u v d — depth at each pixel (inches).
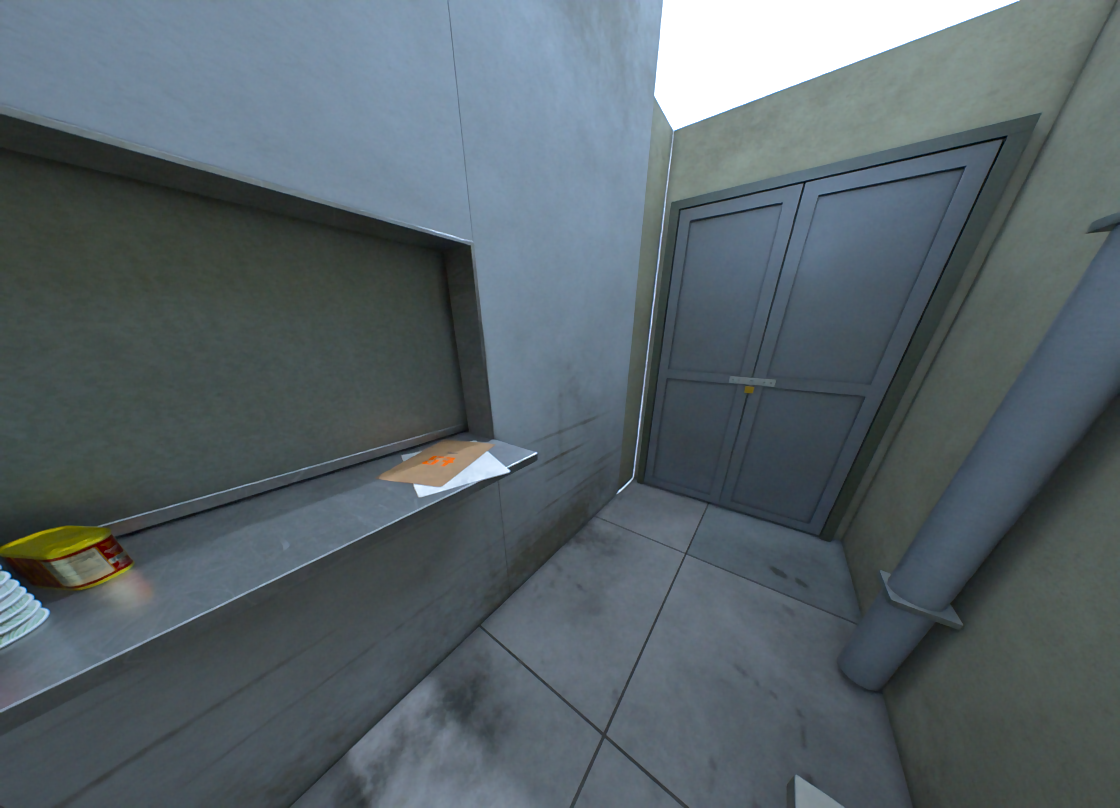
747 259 57.22
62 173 15.45
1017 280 34.81
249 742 24.09
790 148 49.97
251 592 15.77
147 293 18.32
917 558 29.83
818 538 65.04
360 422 29.87
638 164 50.84
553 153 35.09
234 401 22.43
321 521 21.51
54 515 17.58
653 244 63.29
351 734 31.71
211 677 21.17
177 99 14.76
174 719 20.12
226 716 22.43
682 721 34.28
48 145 13.69
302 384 25.45
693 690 37.26
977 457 25.59
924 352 48.57
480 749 31.89
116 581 16.29
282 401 24.66
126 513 19.65
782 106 48.97
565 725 33.88
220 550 18.62
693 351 68.35
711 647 42.37
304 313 24.46
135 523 19.93
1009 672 23.25
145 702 18.83
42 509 17.23
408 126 22.82
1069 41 34.41
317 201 19.61
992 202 39.55
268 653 23.67
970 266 43.31
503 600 49.30
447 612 39.16
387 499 24.37
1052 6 34.33
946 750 26.51
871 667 34.76
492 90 27.42
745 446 67.87
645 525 69.09
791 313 55.98
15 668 12.09
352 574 27.65
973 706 25.27
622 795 28.78
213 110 15.67
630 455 84.31
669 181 61.40
